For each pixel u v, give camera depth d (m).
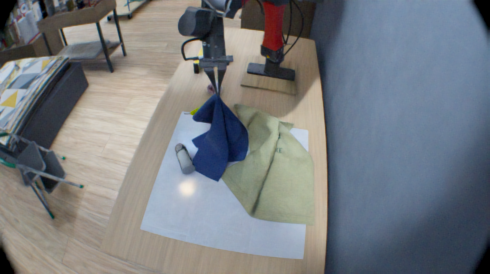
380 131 0.477
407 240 0.296
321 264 0.566
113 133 1.682
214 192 0.681
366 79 0.581
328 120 0.921
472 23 0.169
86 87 1.962
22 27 1.629
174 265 0.546
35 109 1.375
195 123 0.826
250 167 0.723
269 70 0.963
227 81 0.966
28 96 1.294
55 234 1.145
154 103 1.884
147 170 0.707
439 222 0.230
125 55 2.279
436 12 0.253
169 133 0.796
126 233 0.581
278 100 0.917
